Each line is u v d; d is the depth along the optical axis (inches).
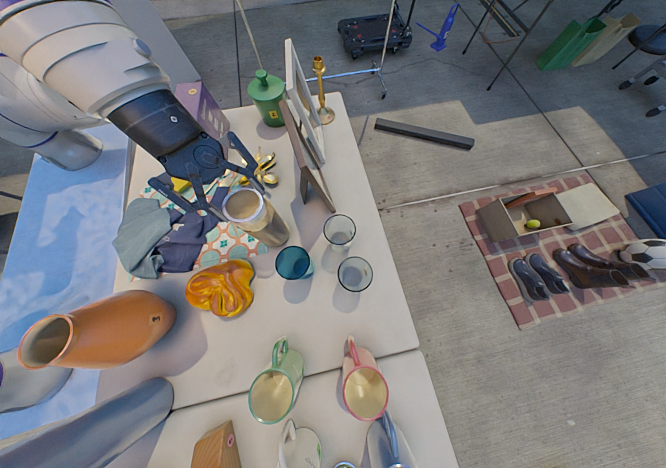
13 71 19.35
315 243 17.42
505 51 71.62
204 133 8.88
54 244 24.94
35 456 7.78
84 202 26.95
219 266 15.23
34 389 18.07
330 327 15.14
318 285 16.21
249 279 15.77
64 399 19.49
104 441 9.60
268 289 16.13
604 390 37.35
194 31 77.24
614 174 53.55
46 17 4.79
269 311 15.56
